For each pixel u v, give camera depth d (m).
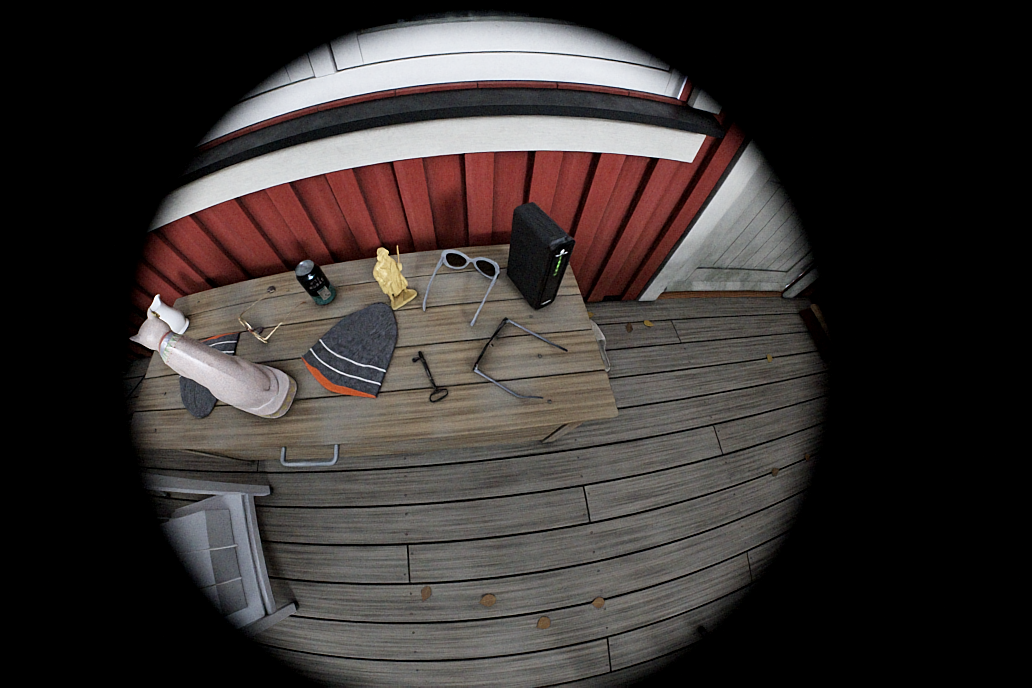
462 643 0.661
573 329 0.568
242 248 0.702
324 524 0.811
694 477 0.842
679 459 0.872
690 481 0.837
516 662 0.632
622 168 0.615
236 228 0.616
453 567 0.760
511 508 0.831
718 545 0.736
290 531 0.796
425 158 0.571
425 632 0.676
